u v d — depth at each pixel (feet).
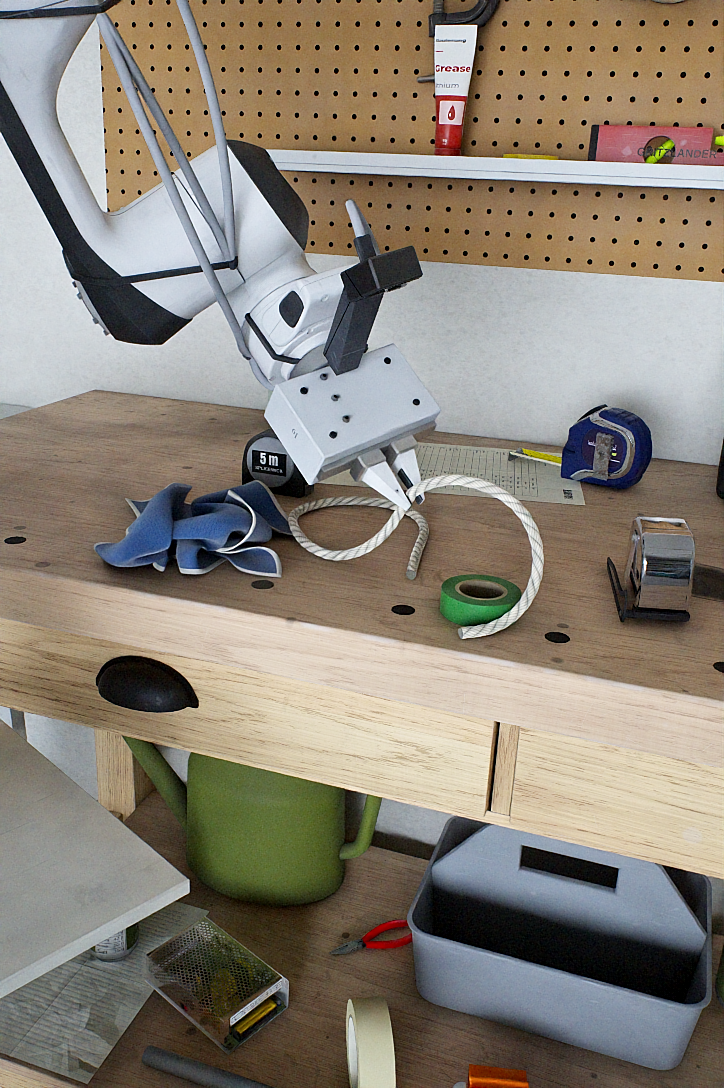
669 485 3.664
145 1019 3.886
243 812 4.363
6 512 3.066
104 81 4.230
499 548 2.952
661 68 3.529
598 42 3.568
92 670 2.909
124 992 4.005
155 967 4.086
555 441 4.174
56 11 1.948
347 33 3.842
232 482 3.464
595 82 3.613
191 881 4.652
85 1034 3.803
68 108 4.416
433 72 3.784
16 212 4.671
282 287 2.598
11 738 2.617
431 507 3.295
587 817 2.520
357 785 2.726
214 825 4.464
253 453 3.315
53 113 2.129
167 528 2.613
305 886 4.484
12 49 1.997
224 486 3.416
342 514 3.187
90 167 4.472
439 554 2.883
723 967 4.075
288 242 2.483
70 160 2.203
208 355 4.580
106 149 4.327
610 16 3.529
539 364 4.093
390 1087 3.379
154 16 4.069
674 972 4.006
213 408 4.533
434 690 2.336
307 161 3.731
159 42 4.097
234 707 2.780
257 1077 3.659
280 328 2.555
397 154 3.615
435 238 3.983
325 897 4.560
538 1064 3.766
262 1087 3.540
